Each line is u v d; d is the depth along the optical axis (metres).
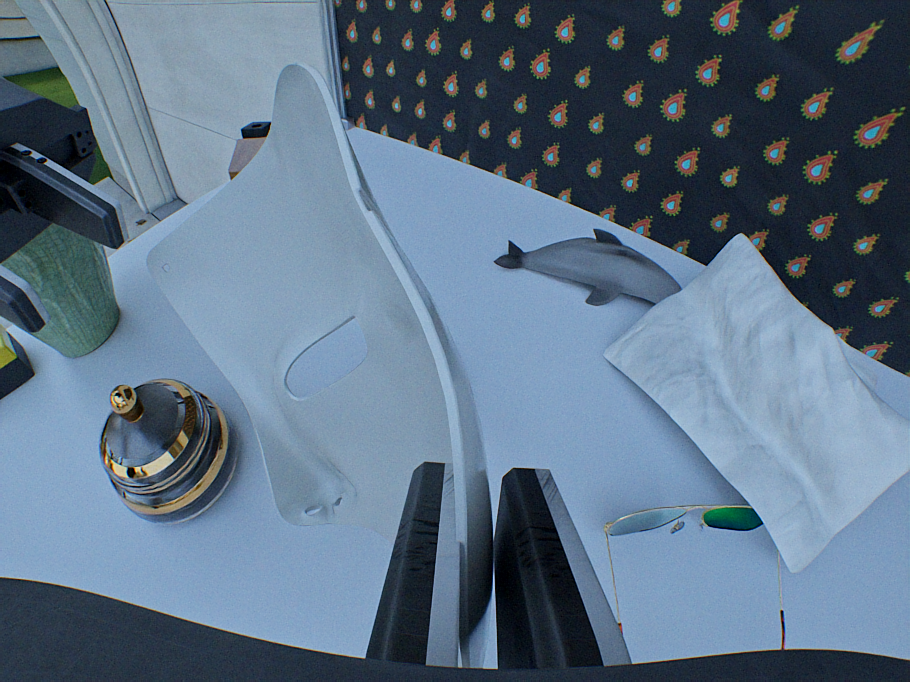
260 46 1.001
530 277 0.512
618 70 0.451
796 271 0.448
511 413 0.398
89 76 1.511
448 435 0.113
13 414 0.382
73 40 1.413
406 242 0.553
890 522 0.306
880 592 0.273
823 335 0.301
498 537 0.084
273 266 0.166
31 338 0.455
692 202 0.494
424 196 0.621
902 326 0.389
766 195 0.426
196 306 0.174
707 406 0.348
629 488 0.349
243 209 0.162
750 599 0.278
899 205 0.336
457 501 0.061
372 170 0.672
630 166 0.519
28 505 0.319
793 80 0.338
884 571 0.282
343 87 0.735
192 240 0.170
